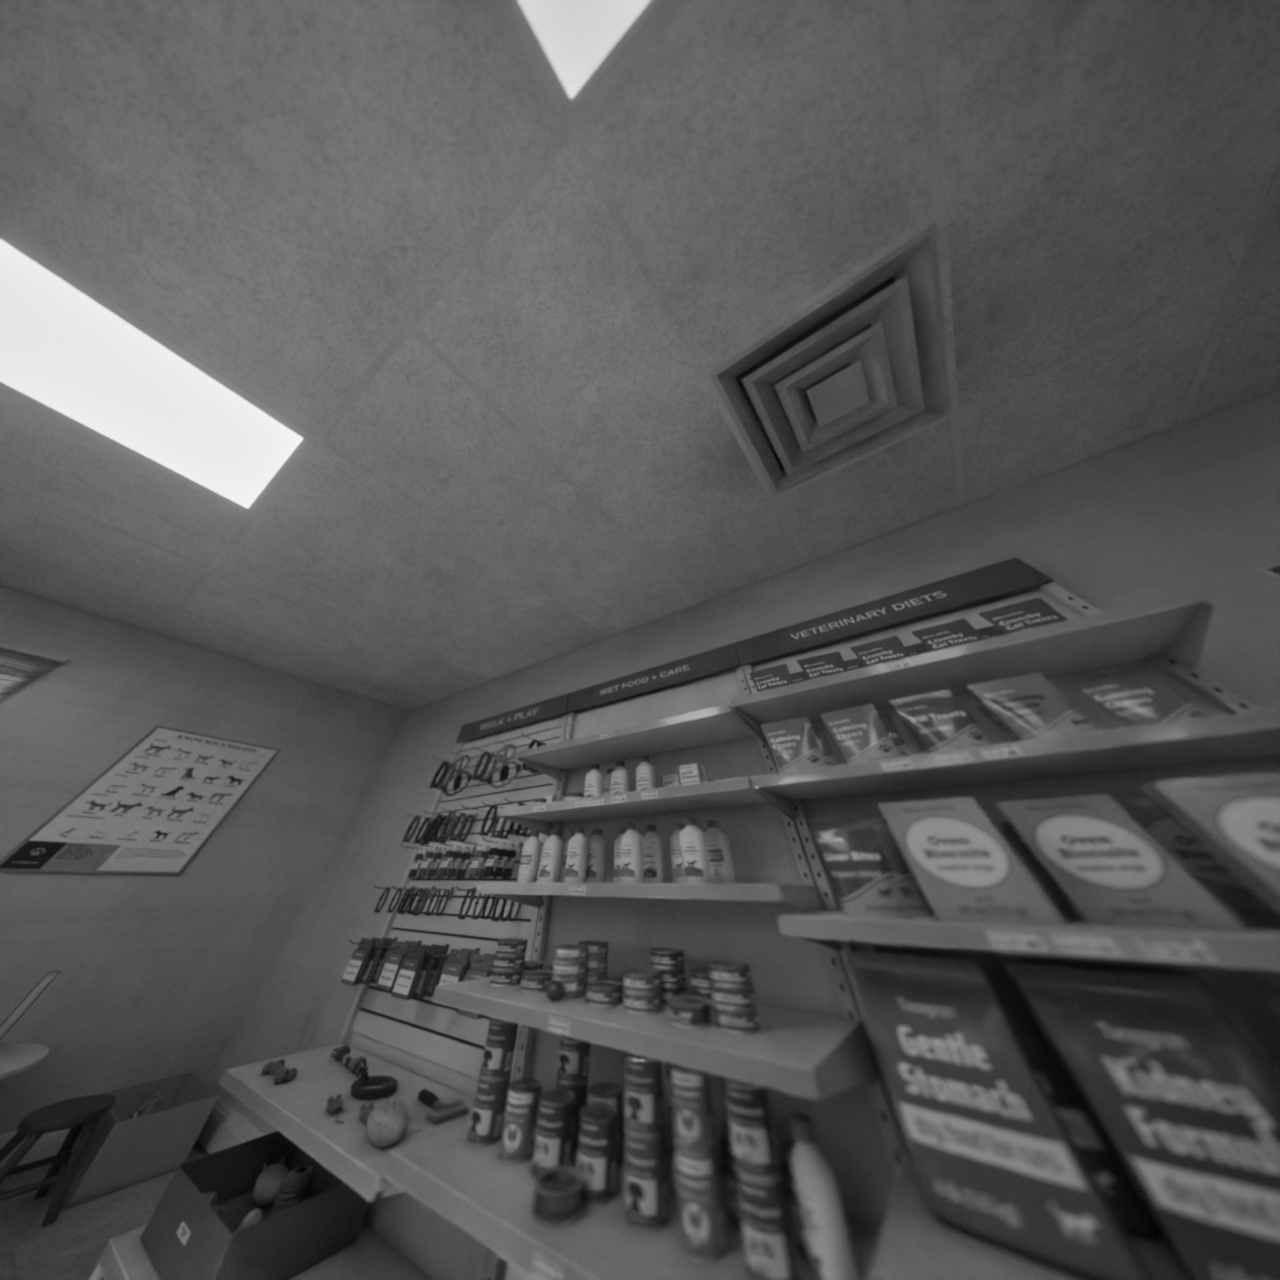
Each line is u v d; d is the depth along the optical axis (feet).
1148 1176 1.479
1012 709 2.633
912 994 2.120
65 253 3.076
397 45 2.302
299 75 2.390
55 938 5.392
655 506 5.092
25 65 2.367
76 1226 3.779
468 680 9.490
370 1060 4.218
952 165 2.670
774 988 2.905
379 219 2.907
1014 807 2.442
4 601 6.498
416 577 6.305
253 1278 2.758
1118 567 3.597
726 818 3.957
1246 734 2.035
